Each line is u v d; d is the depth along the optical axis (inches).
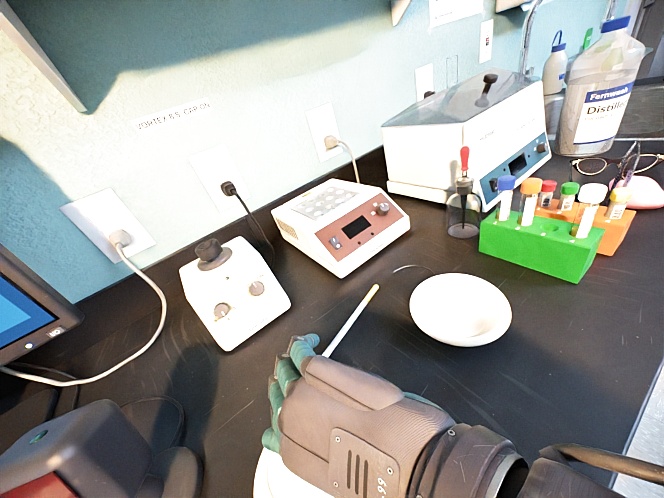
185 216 20.97
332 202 20.75
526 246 13.79
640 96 31.86
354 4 23.17
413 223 21.27
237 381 13.61
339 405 5.71
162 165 18.94
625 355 9.84
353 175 28.86
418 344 12.51
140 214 19.16
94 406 7.98
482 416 9.52
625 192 12.25
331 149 26.63
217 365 14.85
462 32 32.19
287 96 22.47
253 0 18.78
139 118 17.30
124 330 20.19
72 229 17.25
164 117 18.04
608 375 9.48
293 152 24.53
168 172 19.30
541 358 10.54
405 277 16.45
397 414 5.13
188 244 21.83
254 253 16.02
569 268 12.64
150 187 18.97
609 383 9.28
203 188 21.05
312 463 5.73
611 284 12.29
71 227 17.19
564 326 11.32
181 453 10.88
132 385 15.38
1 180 14.78
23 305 11.99
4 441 14.02
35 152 15.17
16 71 13.83
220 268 15.61
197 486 9.93
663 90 30.32
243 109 20.81
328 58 23.44
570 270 12.66
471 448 4.14
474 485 3.70
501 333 10.66
